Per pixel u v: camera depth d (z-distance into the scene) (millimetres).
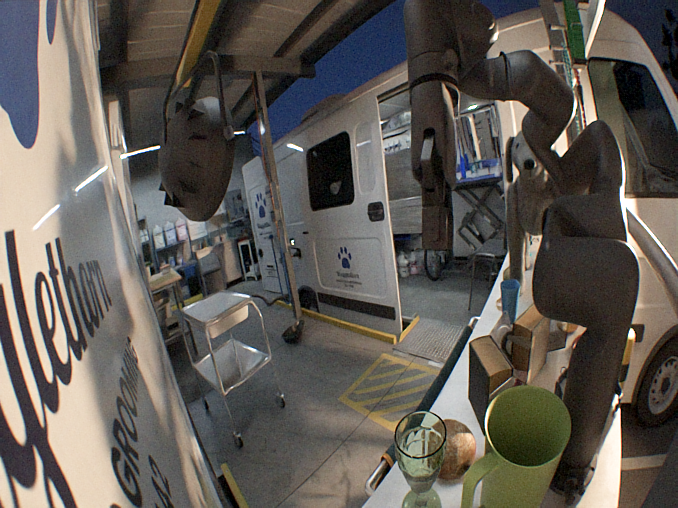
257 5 2194
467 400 494
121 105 2679
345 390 1917
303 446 1497
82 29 303
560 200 306
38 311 69
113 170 734
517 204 714
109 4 1199
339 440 1486
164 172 357
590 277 201
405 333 2368
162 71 2150
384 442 1384
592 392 195
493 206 3037
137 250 1358
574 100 320
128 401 182
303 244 3571
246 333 3307
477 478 225
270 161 3110
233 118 4762
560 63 599
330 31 3062
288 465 1376
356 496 1111
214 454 1504
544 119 372
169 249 5269
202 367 1840
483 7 277
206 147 356
